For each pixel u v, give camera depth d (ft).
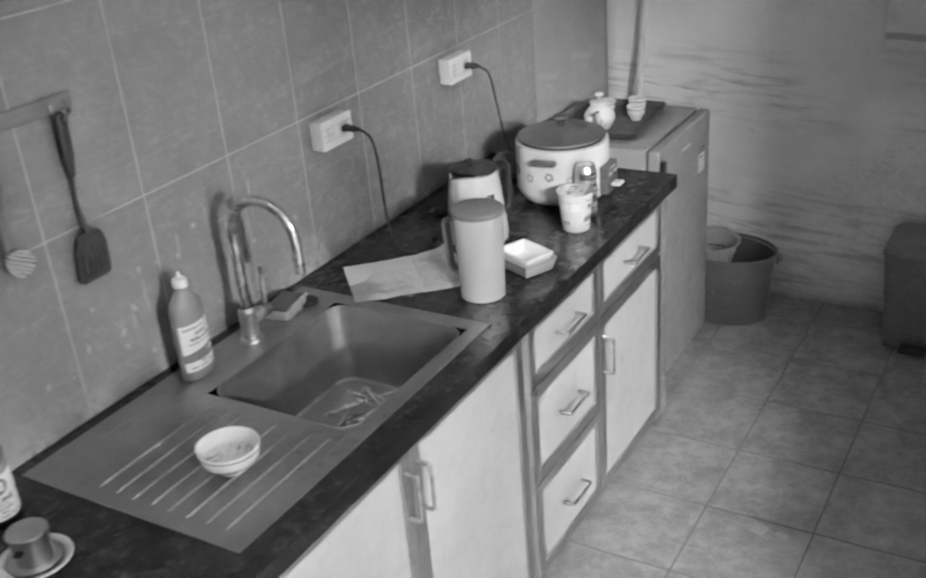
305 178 8.572
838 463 10.501
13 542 5.550
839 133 12.480
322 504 6.042
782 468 10.491
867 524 9.667
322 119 8.553
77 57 6.471
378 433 6.645
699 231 12.150
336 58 8.664
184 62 7.234
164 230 7.328
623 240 9.534
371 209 9.450
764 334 12.866
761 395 11.679
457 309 8.072
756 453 10.740
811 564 9.252
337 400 8.202
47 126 6.365
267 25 7.888
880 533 9.547
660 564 9.383
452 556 7.666
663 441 11.035
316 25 8.377
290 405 7.962
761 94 12.733
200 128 7.466
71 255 6.676
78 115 6.547
